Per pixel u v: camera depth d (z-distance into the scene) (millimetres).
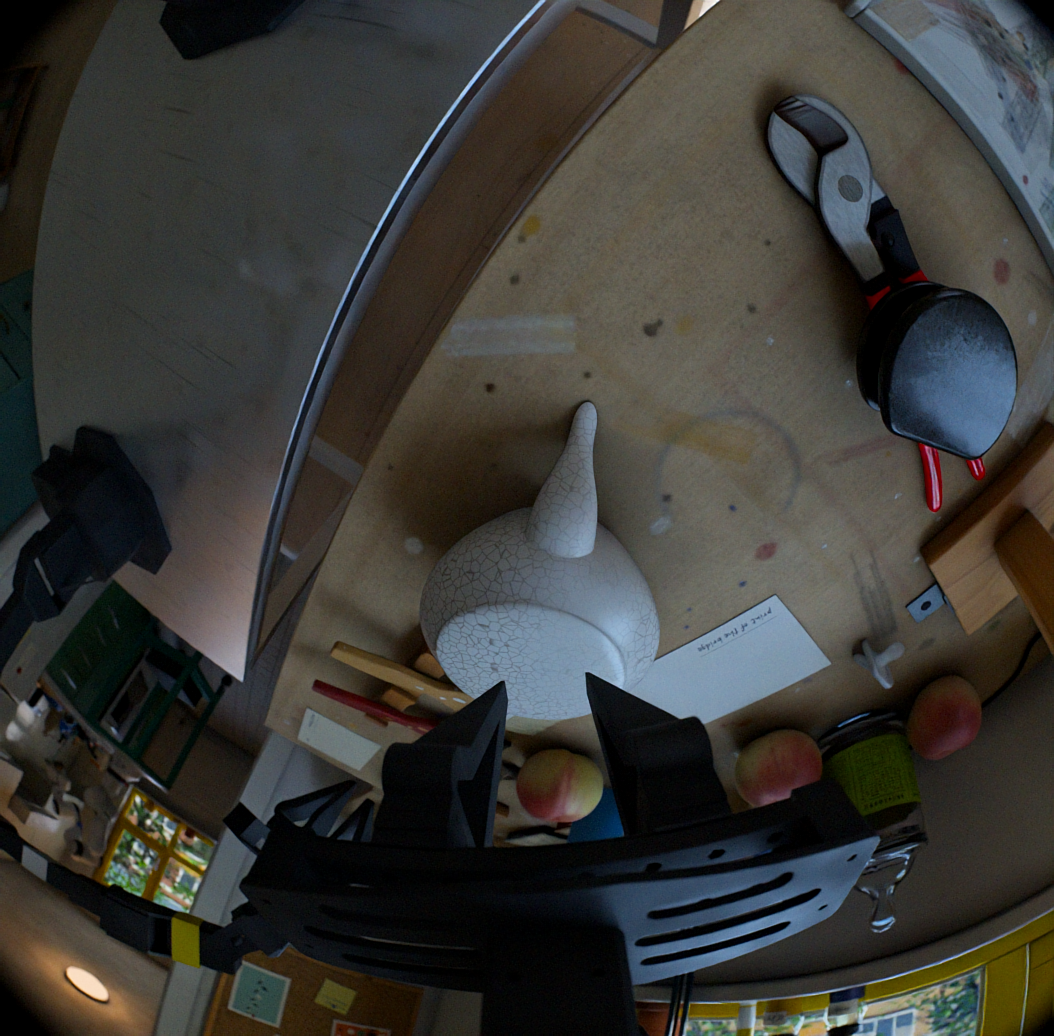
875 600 267
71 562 320
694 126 137
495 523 234
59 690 1113
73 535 315
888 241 137
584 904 65
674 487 245
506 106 642
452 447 253
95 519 329
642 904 66
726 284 179
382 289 916
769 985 290
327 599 354
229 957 165
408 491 275
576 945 64
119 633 1670
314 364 270
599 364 213
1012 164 79
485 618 209
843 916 320
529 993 53
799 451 219
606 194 164
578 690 230
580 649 210
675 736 108
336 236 218
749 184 148
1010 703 301
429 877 82
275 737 1004
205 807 2658
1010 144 72
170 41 101
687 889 65
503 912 66
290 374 277
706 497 246
